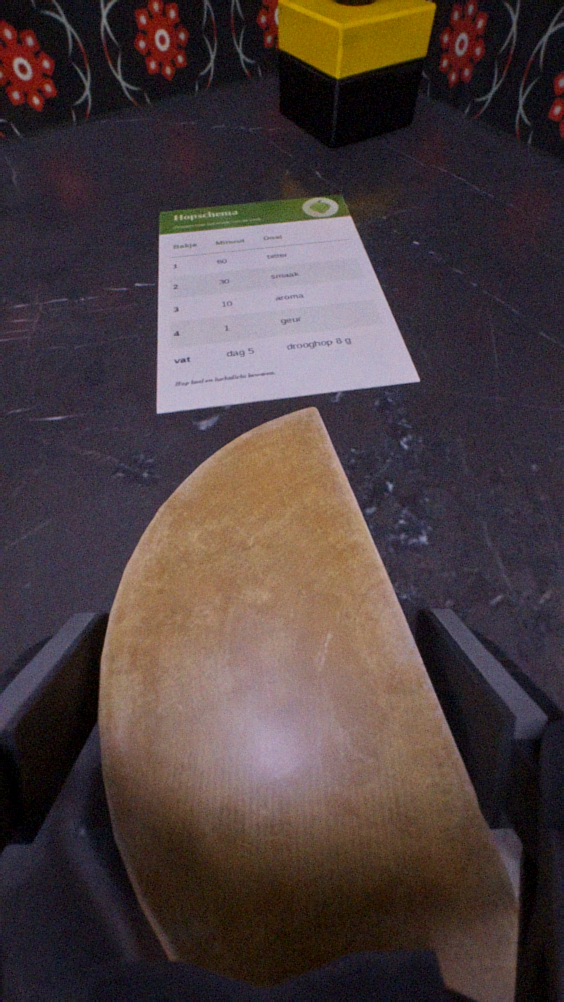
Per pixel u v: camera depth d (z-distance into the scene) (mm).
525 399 154
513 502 133
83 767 99
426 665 94
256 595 91
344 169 246
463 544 126
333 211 221
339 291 187
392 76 245
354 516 99
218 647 86
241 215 221
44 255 208
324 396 157
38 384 163
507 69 244
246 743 77
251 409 155
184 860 69
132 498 136
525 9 224
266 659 84
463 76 266
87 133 279
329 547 96
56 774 71
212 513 103
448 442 145
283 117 285
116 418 154
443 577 121
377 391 158
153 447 147
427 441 146
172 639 88
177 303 185
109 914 86
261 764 75
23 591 122
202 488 107
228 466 110
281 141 267
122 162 257
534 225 212
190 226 217
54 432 151
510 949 62
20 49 247
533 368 162
